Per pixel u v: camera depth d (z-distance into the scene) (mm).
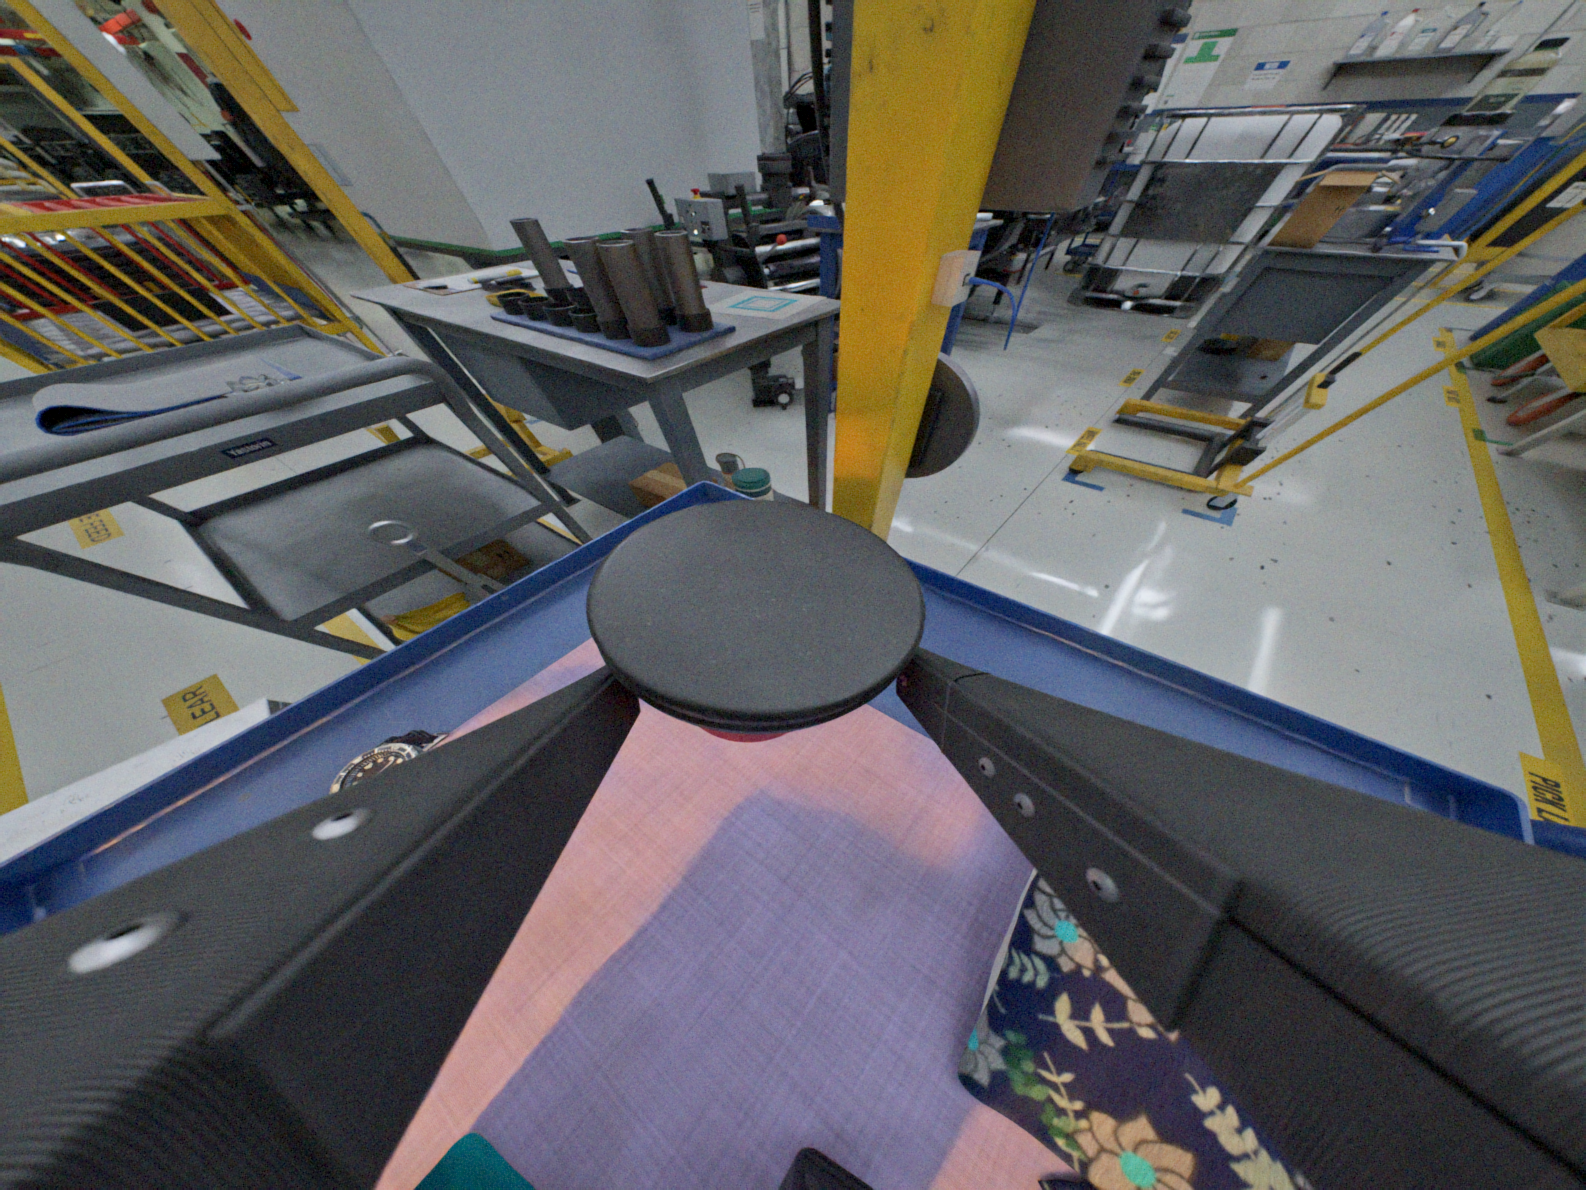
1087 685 317
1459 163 1455
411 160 1429
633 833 254
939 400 871
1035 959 191
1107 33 423
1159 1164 158
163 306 1822
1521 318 948
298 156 1312
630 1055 193
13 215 1509
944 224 544
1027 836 52
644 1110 182
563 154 1554
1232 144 2479
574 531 1076
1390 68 3891
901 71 436
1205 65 4362
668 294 716
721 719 64
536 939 222
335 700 311
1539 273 3057
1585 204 1098
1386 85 3963
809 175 1811
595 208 1724
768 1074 188
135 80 1506
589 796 63
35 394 748
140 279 2321
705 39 1646
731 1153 174
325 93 1392
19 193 3459
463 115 1330
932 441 984
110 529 1733
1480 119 1299
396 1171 173
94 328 2020
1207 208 2699
